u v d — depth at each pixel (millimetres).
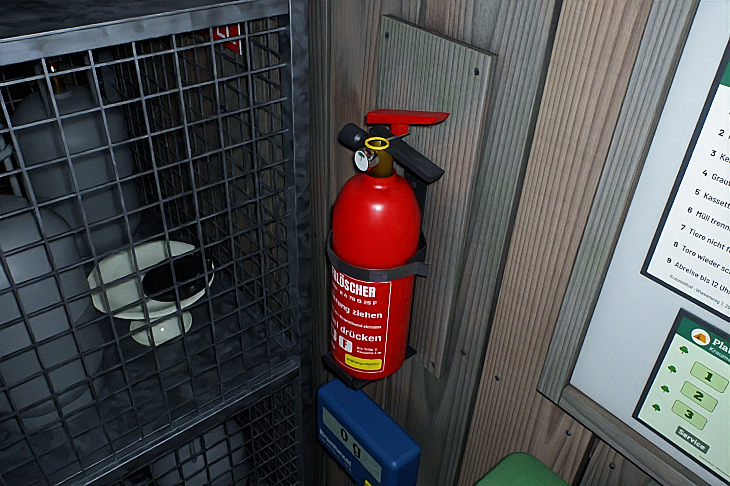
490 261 763
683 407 597
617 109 562
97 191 1319
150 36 722
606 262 600
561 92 601
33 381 992
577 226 642
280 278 1179
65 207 1312
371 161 702
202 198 1346
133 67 1381
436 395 962
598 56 558
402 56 733
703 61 476
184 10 711
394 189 731
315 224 1064
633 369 631
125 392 1151
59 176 1269
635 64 506
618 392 656
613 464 723
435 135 737
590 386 684
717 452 585
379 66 770
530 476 719
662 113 515
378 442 964
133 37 710
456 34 678
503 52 638
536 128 638
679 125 508
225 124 1200
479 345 837
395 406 1074
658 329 591
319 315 1174
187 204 1519
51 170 1261
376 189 727
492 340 811
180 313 968
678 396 597
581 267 621
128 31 703
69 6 701
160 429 1091
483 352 846
